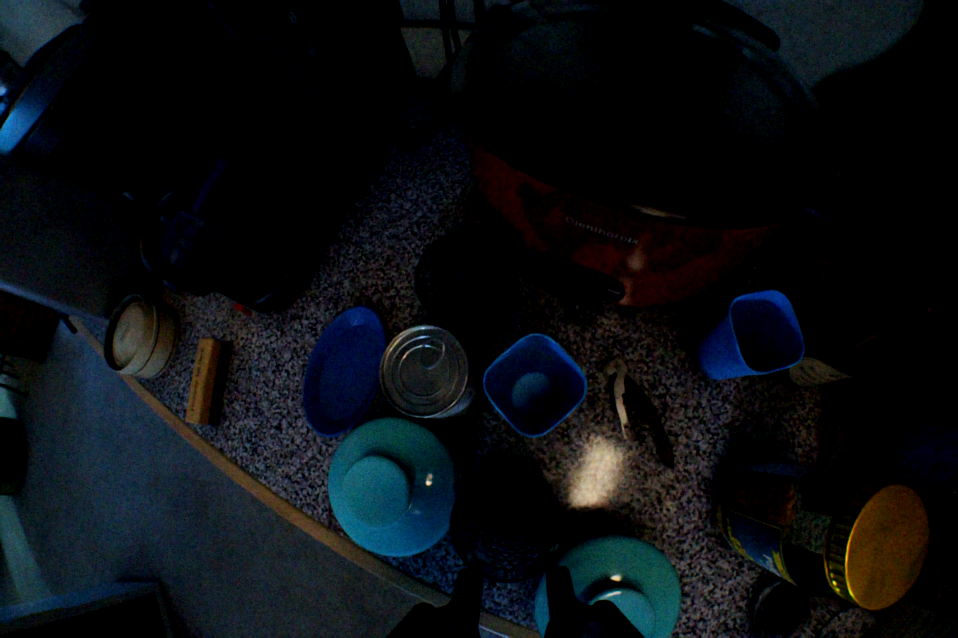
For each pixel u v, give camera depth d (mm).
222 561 1217
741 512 243
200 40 198
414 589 315
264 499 360
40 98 137
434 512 268
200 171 278
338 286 419
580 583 236
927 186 203
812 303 330
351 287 416
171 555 1250
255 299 381
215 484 1315
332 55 504
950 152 172
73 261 339
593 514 314
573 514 317
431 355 276
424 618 155
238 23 211
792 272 343
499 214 305
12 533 1429
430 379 271
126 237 406
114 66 146
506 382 326
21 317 1552
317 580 1156
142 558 1262
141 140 209
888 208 259
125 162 209
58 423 1577
